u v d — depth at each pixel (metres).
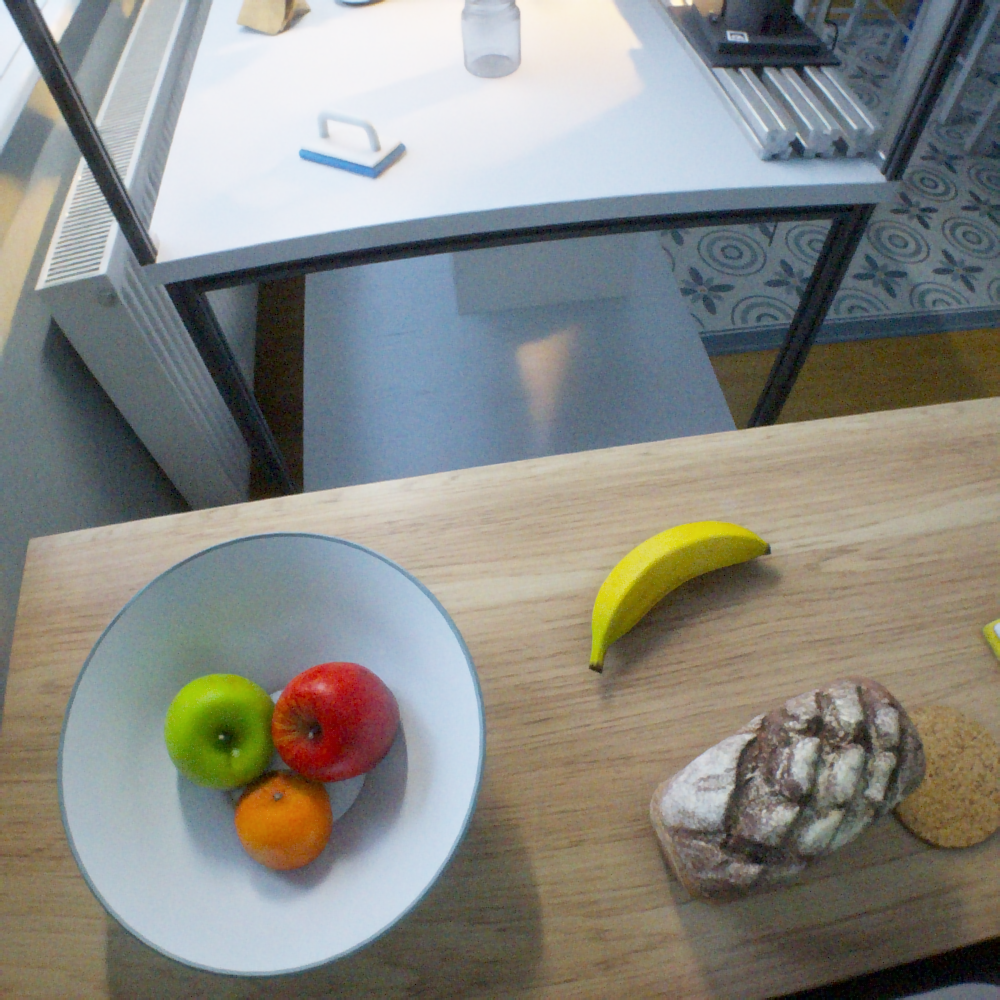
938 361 1.622
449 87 0.873
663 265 1.500
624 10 0.973
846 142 0.755
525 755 0.475
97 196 0.901
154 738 0.455
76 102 0.561
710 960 0.403
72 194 0.910
